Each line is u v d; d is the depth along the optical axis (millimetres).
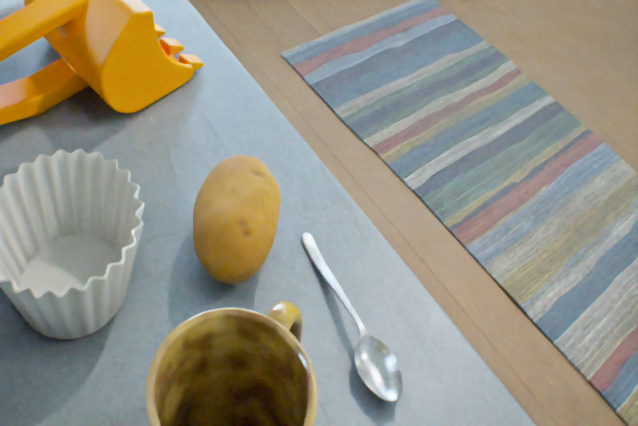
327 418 441
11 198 471
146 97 610
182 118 612
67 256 500
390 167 2027
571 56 2527
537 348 1668
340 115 2151
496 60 2429
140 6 570
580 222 1954
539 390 1591
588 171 2102
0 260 456
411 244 1852
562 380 1613
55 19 565
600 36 2653
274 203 489
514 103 2283
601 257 1867
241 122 615
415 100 2237
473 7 2670
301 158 592
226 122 613
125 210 484
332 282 501
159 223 532
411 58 2389
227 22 2441
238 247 462
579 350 1665
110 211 500
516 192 2007
